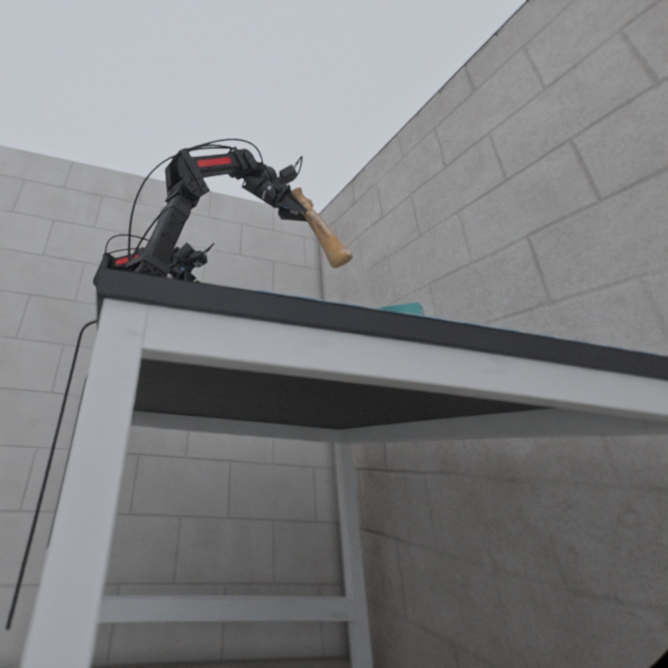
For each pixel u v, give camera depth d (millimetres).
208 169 1048
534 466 1063
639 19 1038
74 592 331
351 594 1420
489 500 1159
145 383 944
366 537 1601
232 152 1142
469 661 1133
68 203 2147
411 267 1654
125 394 409
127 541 1554
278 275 2308
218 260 2243
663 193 919
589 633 894
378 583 1499
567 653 924
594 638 883
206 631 1501
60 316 1868
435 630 1248
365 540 1603
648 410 572
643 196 952
